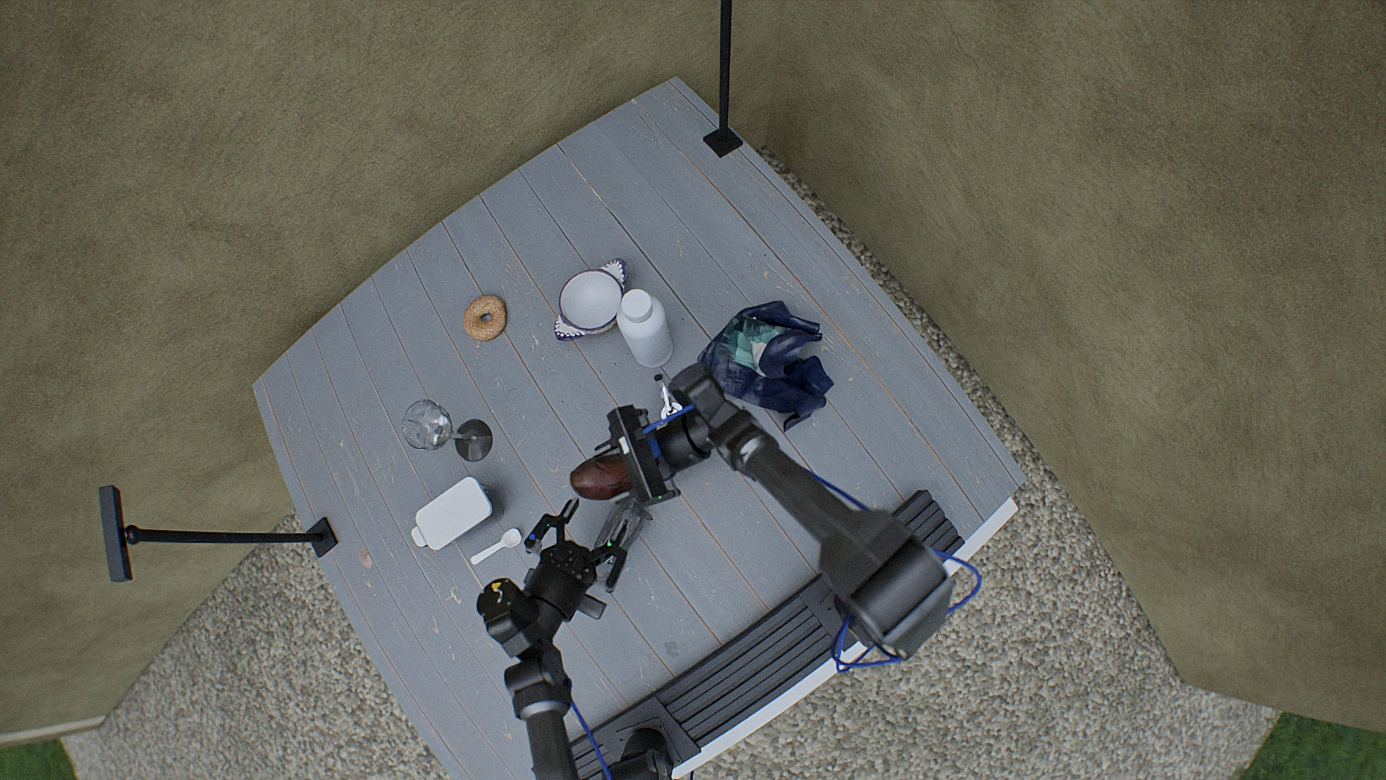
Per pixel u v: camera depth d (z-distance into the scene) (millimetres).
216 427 1007
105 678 1118
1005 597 1488
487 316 954
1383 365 393
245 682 1395
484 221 1005
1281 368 623
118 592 982
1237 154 523
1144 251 823
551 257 981
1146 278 854
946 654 1451
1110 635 1430
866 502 866
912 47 1011
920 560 407
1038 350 1319
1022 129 918
